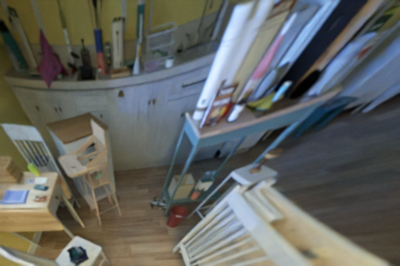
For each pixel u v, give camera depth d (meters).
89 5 1.497
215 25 1.642
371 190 1.671
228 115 1.004
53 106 1.720
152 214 1.798
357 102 2.263
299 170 1.959
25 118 1.760
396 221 1.471
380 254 1.328
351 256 0.444
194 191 1.480
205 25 1.662
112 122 1.820
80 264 0.945
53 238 1.672
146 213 1.816
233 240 0.718
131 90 1.620
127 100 1.678
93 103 1.691
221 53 0.860
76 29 1.624
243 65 0.952
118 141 2.001
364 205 1.586
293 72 0.961
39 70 1.529
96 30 1.556
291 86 0.954
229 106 0.949
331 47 0.884
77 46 1.675
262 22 0.822
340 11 0.860
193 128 1.015
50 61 1.514
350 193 1.679
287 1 0.856
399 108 2.263
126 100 1.678
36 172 1.011
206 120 0.946
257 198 0.614
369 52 1.954
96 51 1.643
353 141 2.089
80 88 1.587
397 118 2.175
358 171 1.824
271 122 0.970
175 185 1.444
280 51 1.629
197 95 1.712
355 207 1.583
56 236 1.687
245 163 2.187
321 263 0.484
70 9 1.565
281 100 0.972
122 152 2.130
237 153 2.346
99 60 1.564
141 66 1.657
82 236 1.664
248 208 0.573
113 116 1.779
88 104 1.698
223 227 0.753
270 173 1.015
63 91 1.627
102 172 1.388
